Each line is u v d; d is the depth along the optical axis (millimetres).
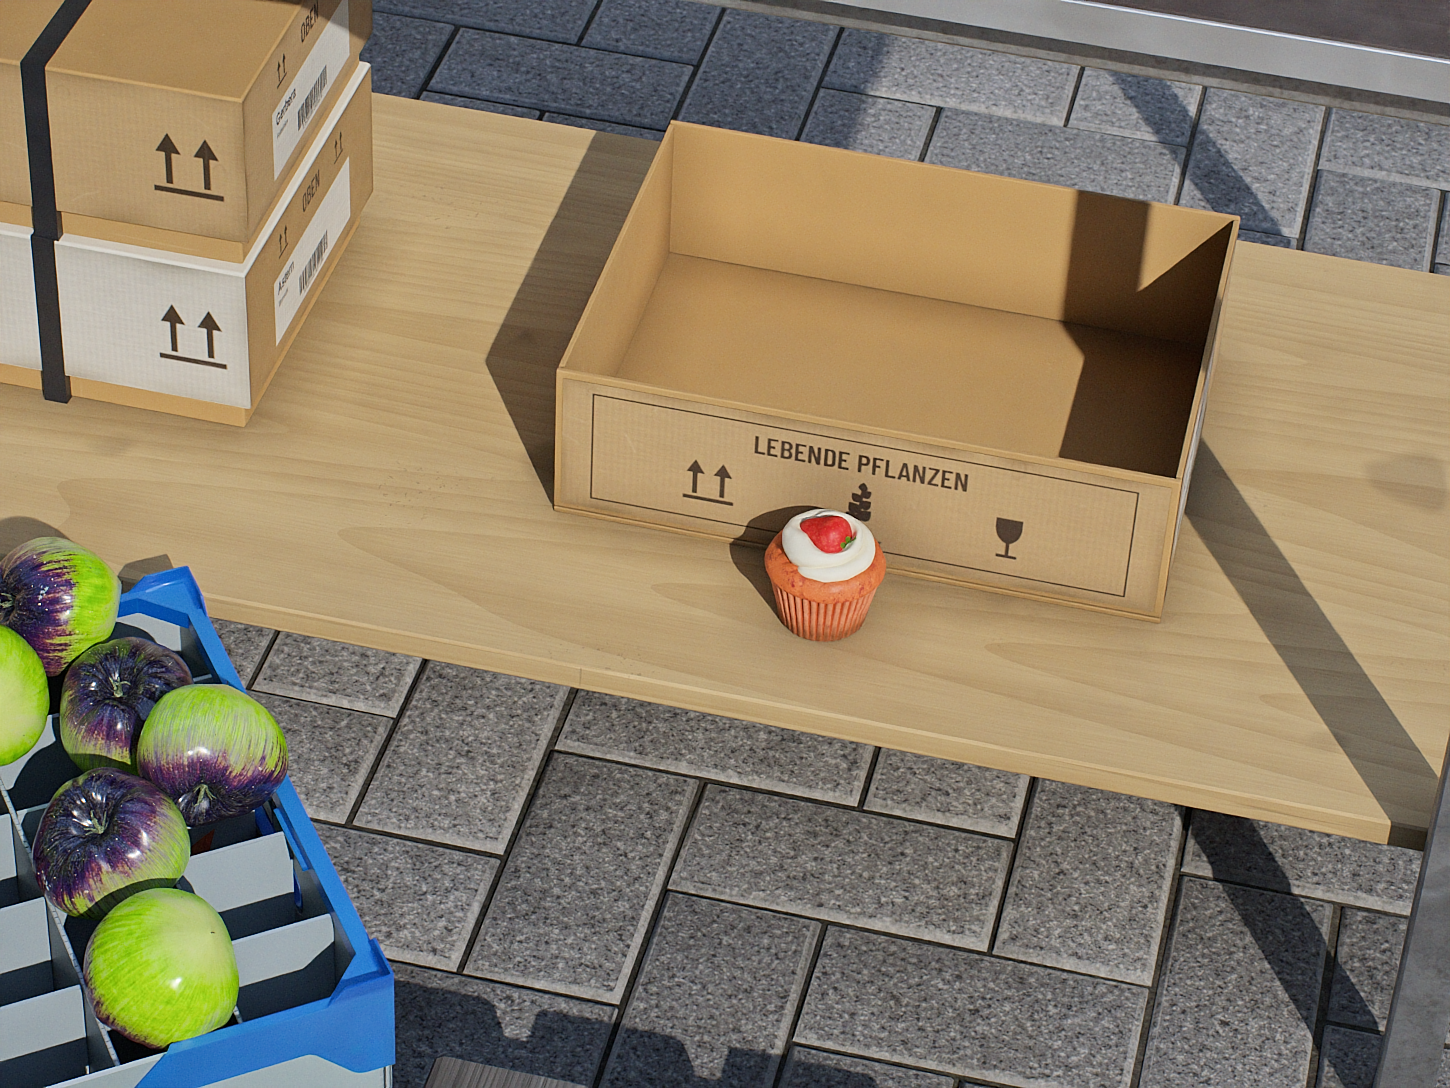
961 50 3283
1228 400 2527
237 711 2076
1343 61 1837
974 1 1864
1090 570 2323
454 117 2754
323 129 2496
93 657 2143
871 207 2560
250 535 2360
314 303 2561
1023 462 2285
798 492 2339
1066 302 2570
